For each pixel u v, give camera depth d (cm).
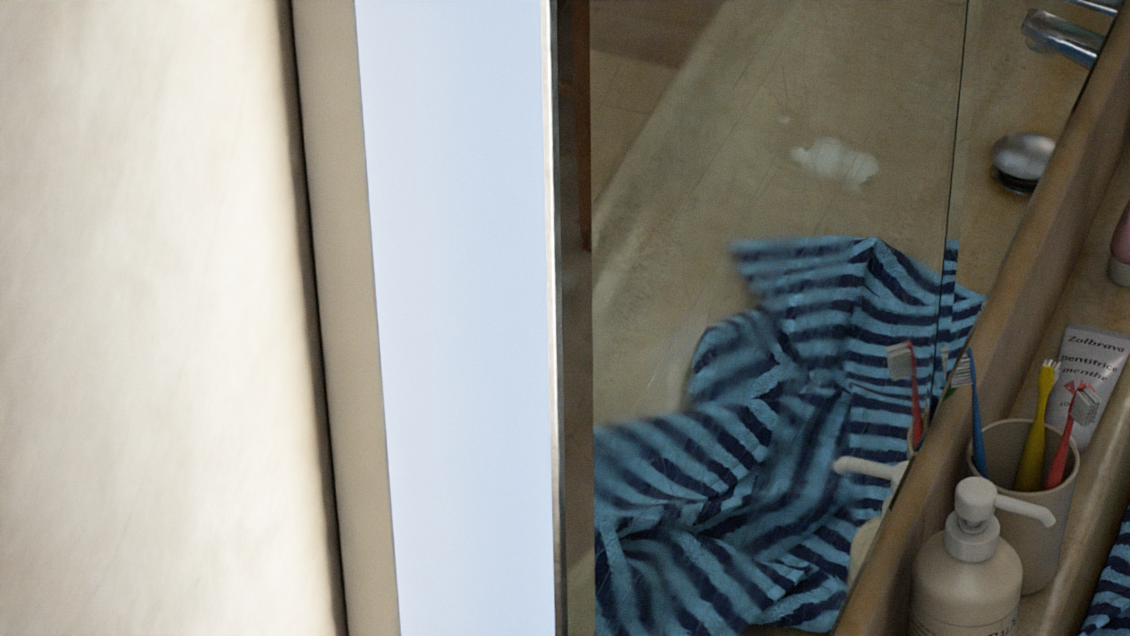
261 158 74.9
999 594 176.4
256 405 78.5
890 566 178.6
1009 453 193.4
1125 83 220.8
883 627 179.5
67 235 65.9
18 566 67.6
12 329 64.5
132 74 66.9
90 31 64.5
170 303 71.9
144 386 71.6
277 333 78.7
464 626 87.0
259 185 75.2
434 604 86.8
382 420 82.5
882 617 178.2
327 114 75.8
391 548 86.0
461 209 76.5
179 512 75.5
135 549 73.5
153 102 68.3
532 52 74.7
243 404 77.7
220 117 71.9
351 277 79.4
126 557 73.1
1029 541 189.6
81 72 64.6
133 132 67.7
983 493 173.9
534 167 77.1
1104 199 224.7
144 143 68.4
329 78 75.0
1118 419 206.2
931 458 185.1
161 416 73.0
